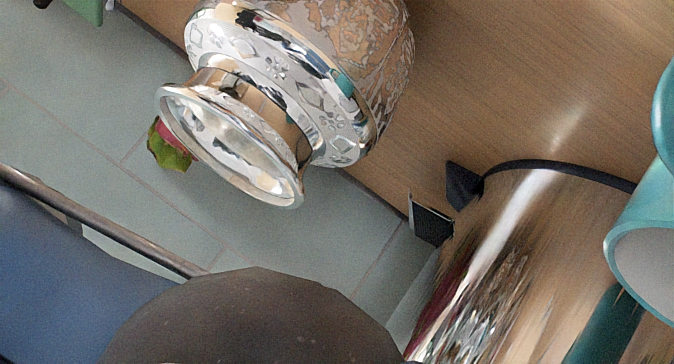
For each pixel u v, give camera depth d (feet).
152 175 2.082
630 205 0.907
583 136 1.391
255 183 1.416
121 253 2.020
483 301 1.389
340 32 1.204
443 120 1.632
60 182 2.030
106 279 0.306
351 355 0.266
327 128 1.254
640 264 1.006
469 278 1.440
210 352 0.254
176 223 2.066
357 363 0.266
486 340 1.341
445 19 1.352
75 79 2.100
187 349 0.256
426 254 2.185
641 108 1.241
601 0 1.107
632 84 1.208
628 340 1.300
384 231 2.176
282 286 0.287
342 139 1.269
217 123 1.416
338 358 0.263
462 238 1.540
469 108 1.536
